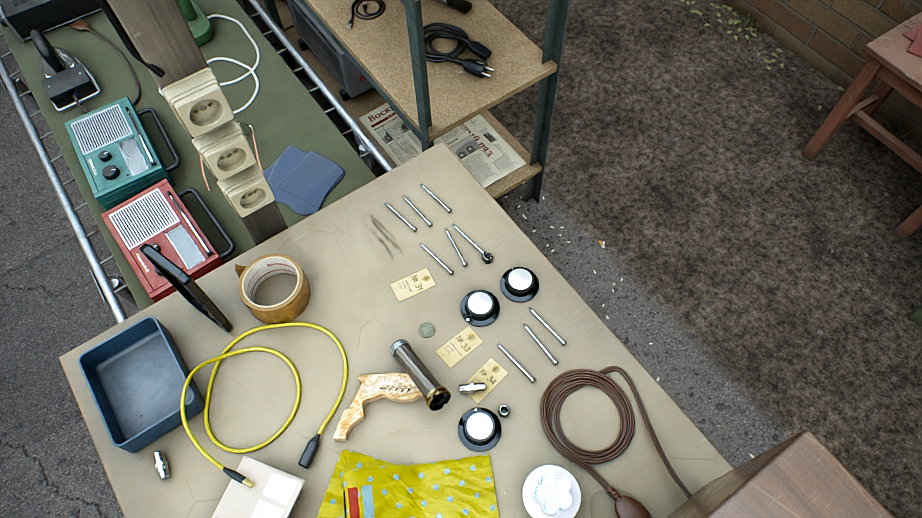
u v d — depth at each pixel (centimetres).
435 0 154.5
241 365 89.1
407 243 98.4
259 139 152.6
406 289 94.4
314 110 156.8
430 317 92.2
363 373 88.2
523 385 87.0
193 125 75.3
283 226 105.2
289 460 82.6
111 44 168.6
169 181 144.4
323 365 88.9
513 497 79.9
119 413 85.7
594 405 85.5
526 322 91.5
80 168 149.3
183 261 128.5
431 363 88.8
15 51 168.8
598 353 89.0
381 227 99.9
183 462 82.7
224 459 82.8
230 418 85.5
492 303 90.9
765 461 55.7
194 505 80.1
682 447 82.6
